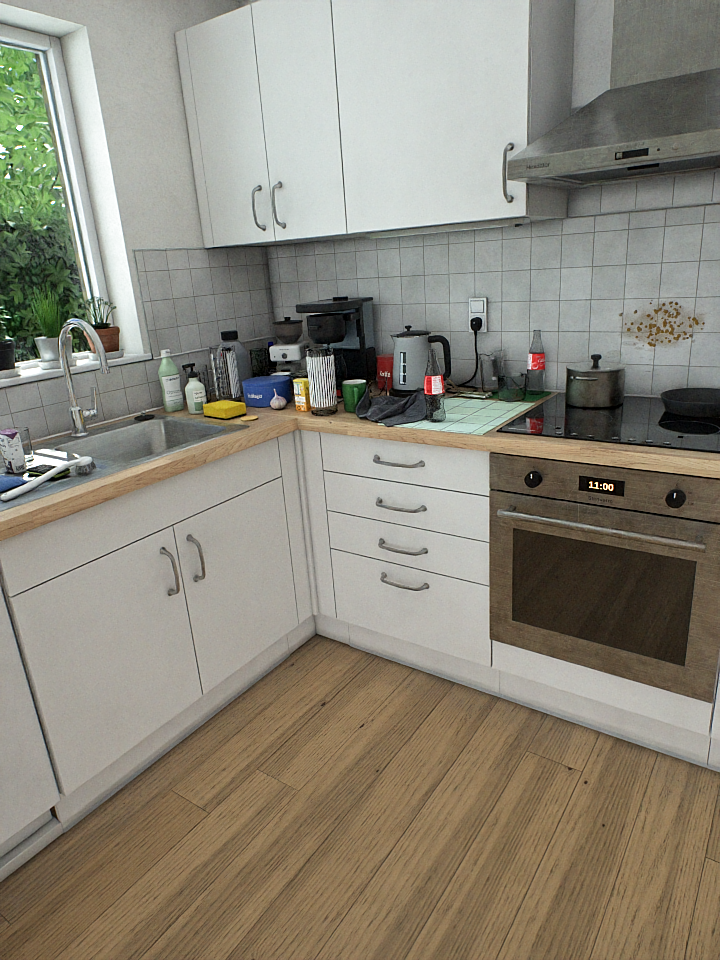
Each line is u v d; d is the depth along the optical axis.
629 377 2.026
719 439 1.519
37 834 1.628
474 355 2.304
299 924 1.397
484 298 2.204
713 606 1.509
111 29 2.020
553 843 1.546
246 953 1.345
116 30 2.034
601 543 1.619
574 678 1.811
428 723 1.972
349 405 2.065
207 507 1.845
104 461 1.706
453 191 1.814
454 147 1.775
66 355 1.928
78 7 1.926
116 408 2.205
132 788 1.802
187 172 2.326
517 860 1.509
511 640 1.868
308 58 1.943
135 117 2.128
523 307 2.150
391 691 2.131
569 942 1.323
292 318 2.728
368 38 1.819
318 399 2.036
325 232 2.098
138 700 1.733
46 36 1.996
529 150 1.565
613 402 1.880
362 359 2.403
